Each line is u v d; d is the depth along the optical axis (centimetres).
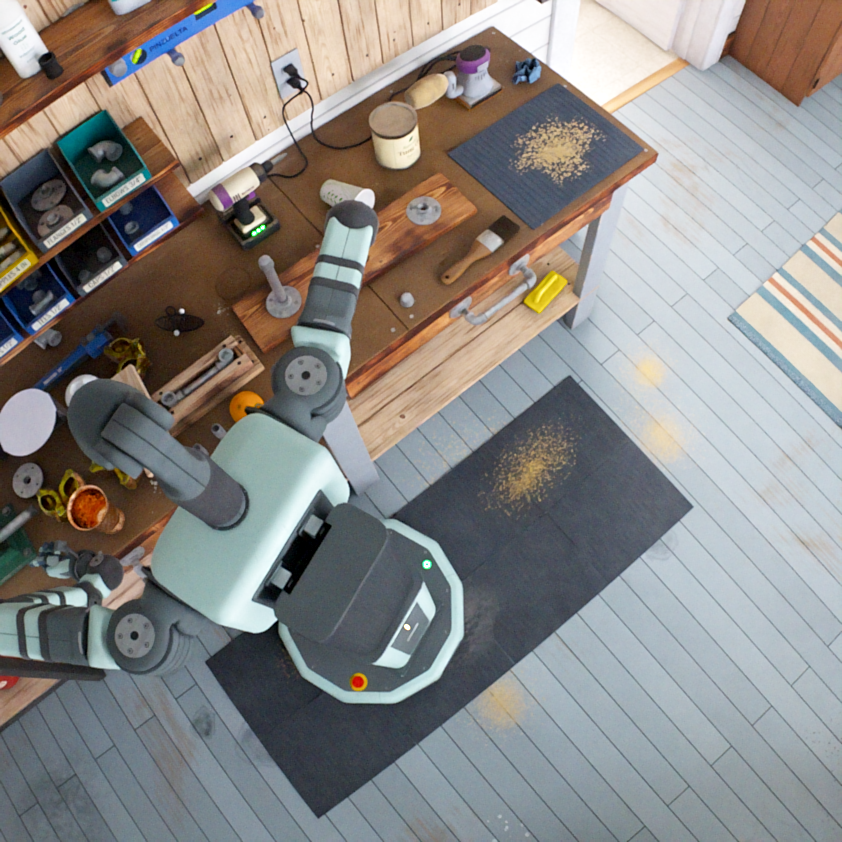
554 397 239.6
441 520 227.1
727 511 222.9
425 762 201.5
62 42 104.0
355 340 153.3
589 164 166.3
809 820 186.7
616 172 165.6
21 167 123.3
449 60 182.0
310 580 92.9
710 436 232.2
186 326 157.1
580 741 201.1
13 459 148.1
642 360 243.2
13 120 98.5
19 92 100.5
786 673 203.3
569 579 218.2
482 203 164.1
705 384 238.8
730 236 259.4
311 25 146.0
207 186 166.7
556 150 168.3
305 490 93.0
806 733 196.2
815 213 261.7
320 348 103.2
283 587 93.2
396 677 187.5
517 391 241.7
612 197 181.2
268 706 209.1
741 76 289.4
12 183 124.4
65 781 202.4
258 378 151.4
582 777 197.2
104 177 124.9
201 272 162.0
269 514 91.4
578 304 231.6
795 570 214.5
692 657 207.5
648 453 231.5
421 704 207.3
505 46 183.0
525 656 210.8
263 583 92.5
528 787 197.2
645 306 250.5
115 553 139.6
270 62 147.8
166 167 129.3
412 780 199.8
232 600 88.0
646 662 208.1
